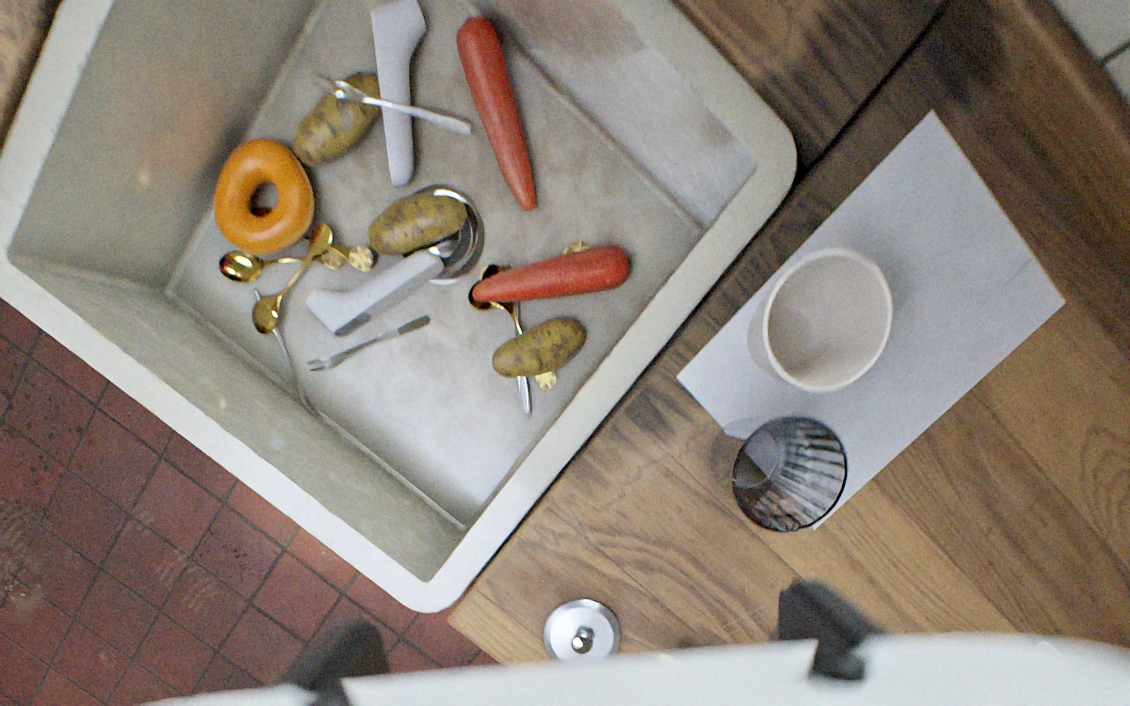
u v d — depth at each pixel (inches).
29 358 53.82
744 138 18.47
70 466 57.19
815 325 19.64
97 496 58.16
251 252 26.51
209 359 26.26
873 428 20.97
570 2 18.80
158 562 60.40
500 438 30.41
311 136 24.97
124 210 23.42
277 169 25.16
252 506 58.01
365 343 28.85
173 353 24.20
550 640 24.07
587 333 28.50
